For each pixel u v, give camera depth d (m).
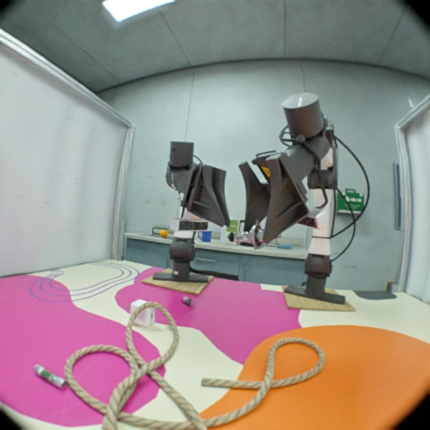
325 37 1.389
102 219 0.824
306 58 1.750
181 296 0.540
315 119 0.251
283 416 0.153
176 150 0.420
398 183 1.407
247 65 1.953
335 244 1.574
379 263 1.426
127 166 0.912
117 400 0.139
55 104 0.530
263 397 0.178
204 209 0.378
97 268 0.693
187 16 1.400
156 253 1.532
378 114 1.501
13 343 0.188
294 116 0.257
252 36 1.593
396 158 1.431
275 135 1.811
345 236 1.552
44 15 1.065
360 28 1.125
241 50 1.814
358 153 1.559
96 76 2.266
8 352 0.165
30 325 0.251
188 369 0.243
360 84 1.565
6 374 0.126
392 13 0.781
